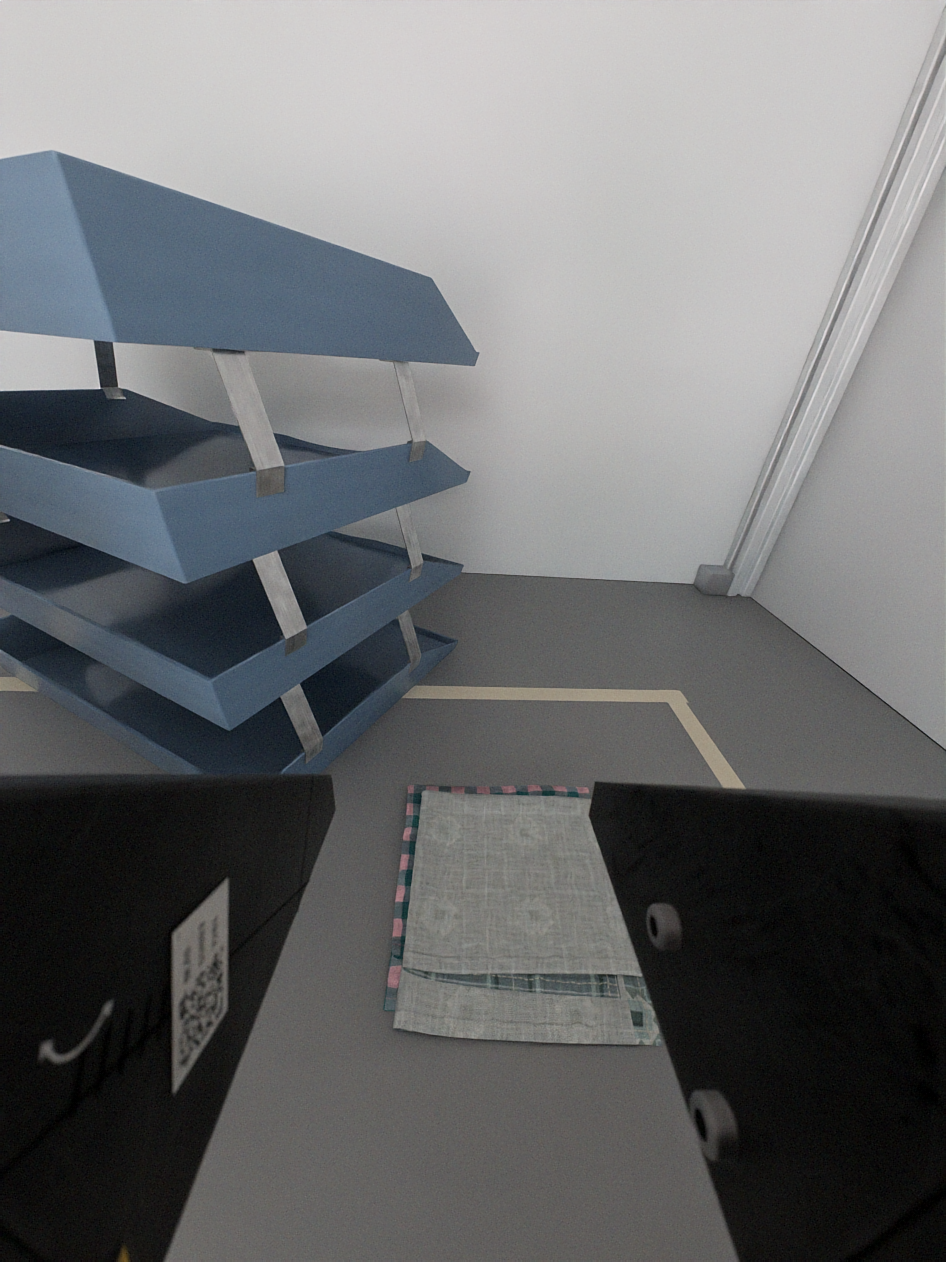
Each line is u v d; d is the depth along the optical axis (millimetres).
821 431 570
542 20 390
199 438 462
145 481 317
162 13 370
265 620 345
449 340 310
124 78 389
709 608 654
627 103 423
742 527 667
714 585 687
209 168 426
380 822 311
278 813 75
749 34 403
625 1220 171
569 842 301
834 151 452
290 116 411
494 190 451
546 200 458
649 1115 198
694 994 60
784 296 519
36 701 379
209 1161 175
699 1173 184
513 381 548
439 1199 172
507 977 233
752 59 412
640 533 671
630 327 526
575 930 254
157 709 380
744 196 467
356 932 251
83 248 131
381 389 541
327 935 248
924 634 451
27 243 140
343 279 213
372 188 443
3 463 212
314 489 240
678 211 470
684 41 403
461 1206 171
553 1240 166
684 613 632
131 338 153
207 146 417
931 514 447
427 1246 162
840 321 509
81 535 220
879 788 379
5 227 140
